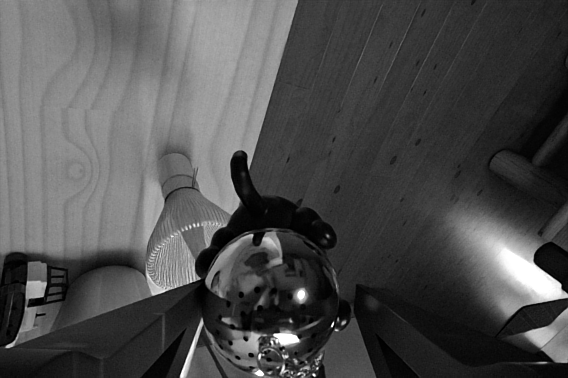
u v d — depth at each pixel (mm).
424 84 1588
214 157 303
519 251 3141
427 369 75
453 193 2201
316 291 96
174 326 89
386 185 1894
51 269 302
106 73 234
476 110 1833
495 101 1851
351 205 1872
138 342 70
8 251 279
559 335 5576
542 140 2245
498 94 1829
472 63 1632
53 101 232
